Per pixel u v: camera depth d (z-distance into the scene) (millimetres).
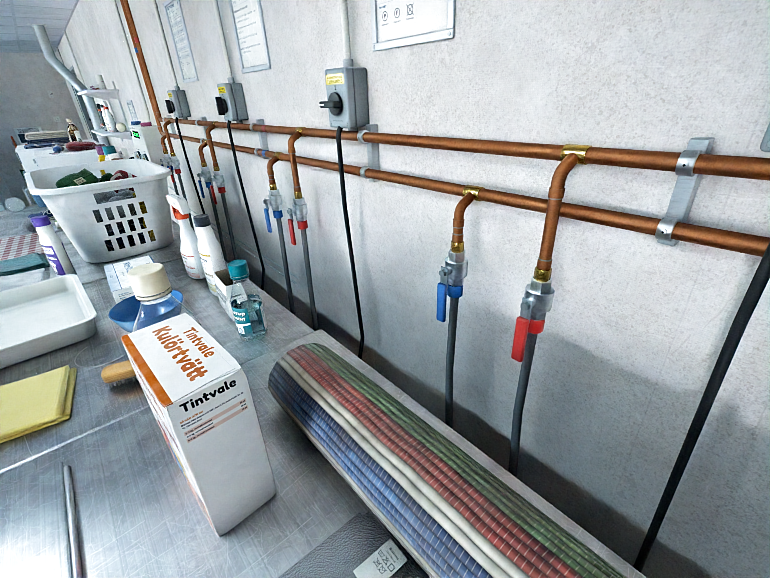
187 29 1561
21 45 5265
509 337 778
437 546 352
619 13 472
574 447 743
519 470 887
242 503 444
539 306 591
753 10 390
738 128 425
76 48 4146
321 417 492
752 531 550
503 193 634
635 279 558
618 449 671
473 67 645
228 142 1624
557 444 774
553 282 661
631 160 474
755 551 555
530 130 605
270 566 409
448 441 449
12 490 496
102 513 470
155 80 2176
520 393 689
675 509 627
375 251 1046
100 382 723
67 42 4549
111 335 869
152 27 1901
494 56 611
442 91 708
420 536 365
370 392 506
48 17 3695
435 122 744
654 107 476
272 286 1797
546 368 733
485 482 385
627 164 480
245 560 415
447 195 781
